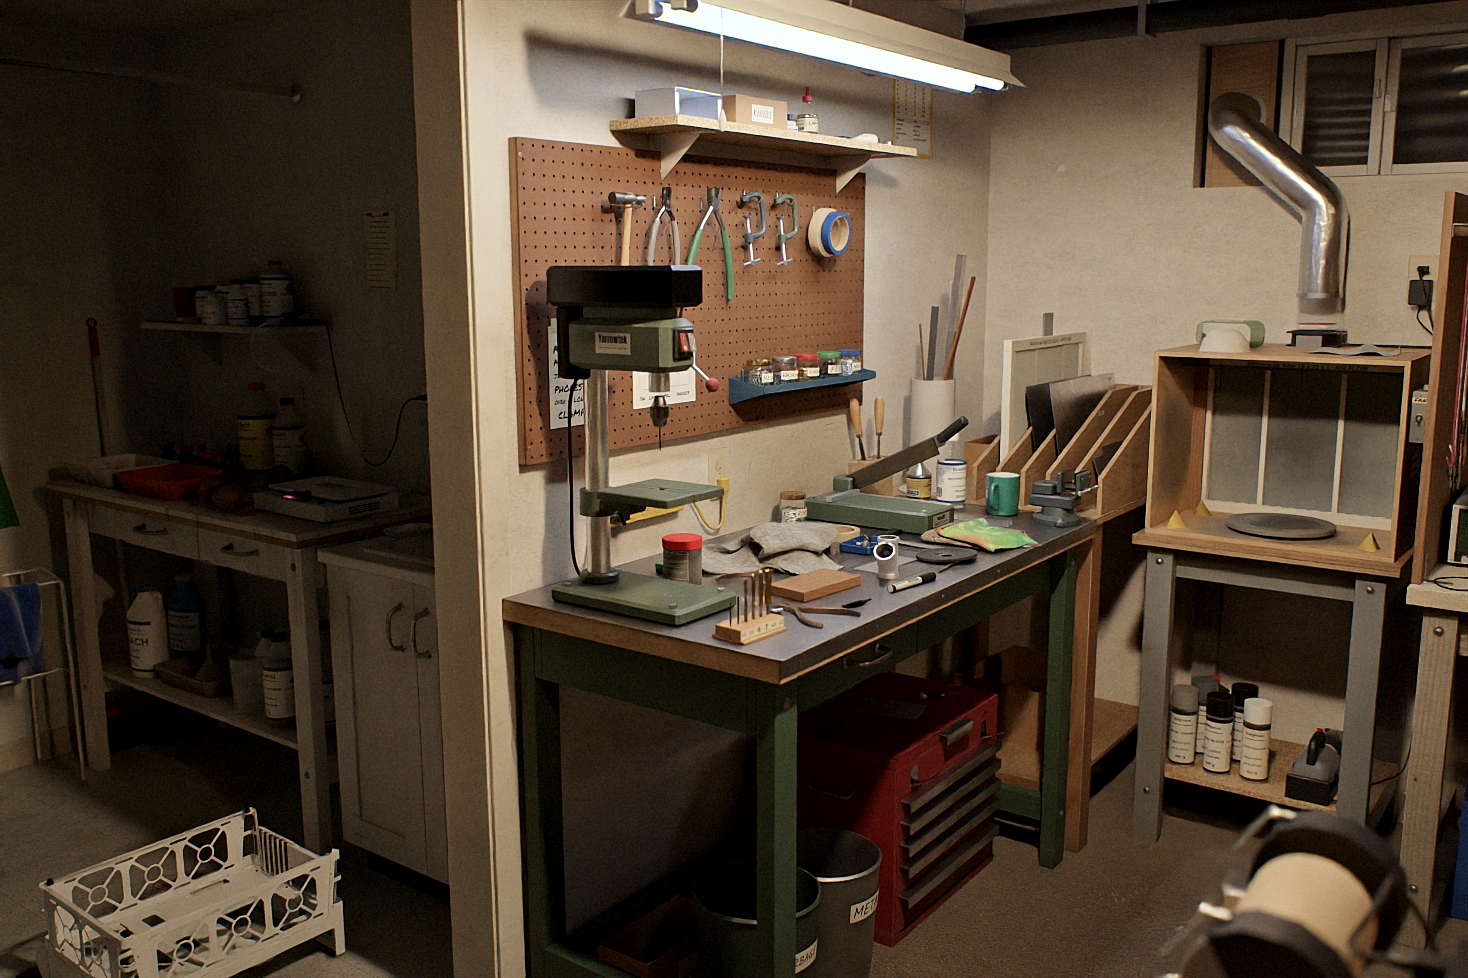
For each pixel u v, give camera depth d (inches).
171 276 155.75
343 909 113.96
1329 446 123.68
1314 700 134.22
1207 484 131.33
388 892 117.06
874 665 91.44
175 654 148.68
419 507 124.91
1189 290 136.18
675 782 110.40
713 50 104.70
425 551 117.61
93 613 142.63
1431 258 121.77
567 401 93.46
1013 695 133.76
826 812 109.38
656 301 82.20
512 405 90.40
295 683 118.02
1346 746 114.24
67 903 96.03
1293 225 129.02
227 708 131.88
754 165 109.26
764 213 108.82
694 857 113.79
